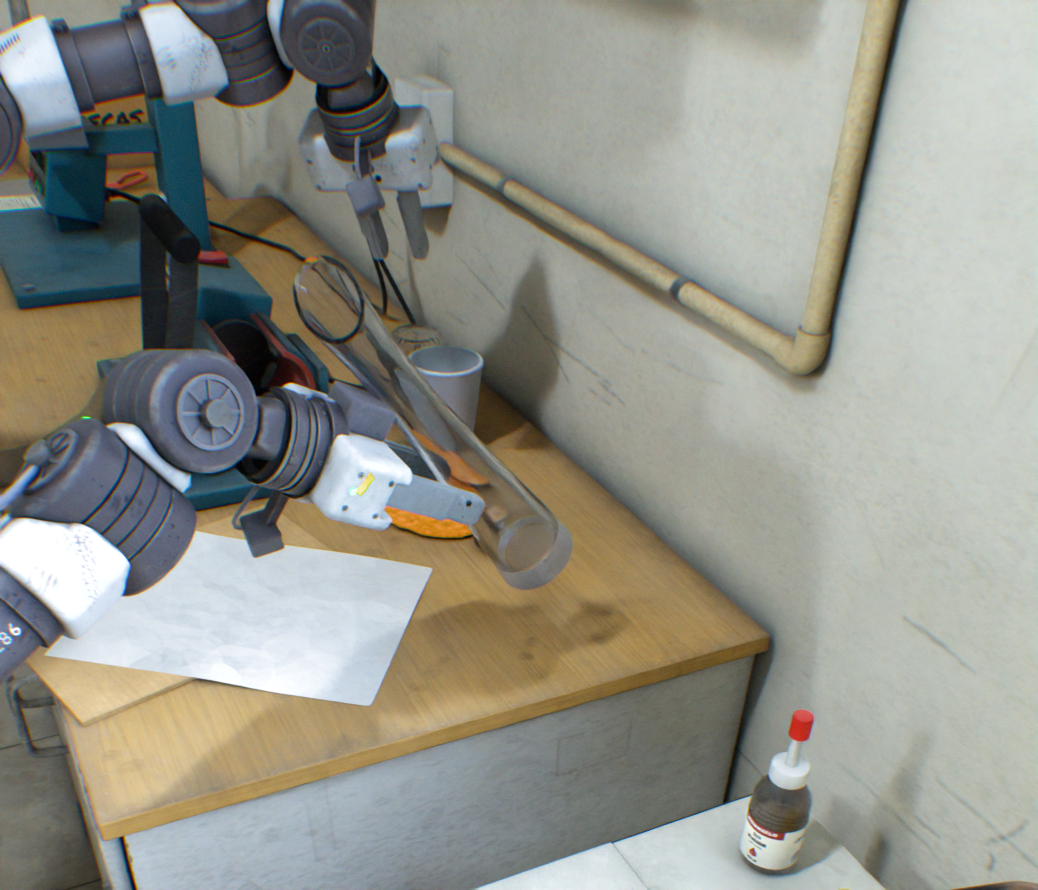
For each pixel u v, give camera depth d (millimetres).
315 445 709
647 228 1034
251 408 668
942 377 771
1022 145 672
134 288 1583
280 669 933
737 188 909
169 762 842
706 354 1003
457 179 1358
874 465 851
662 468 1115
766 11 831
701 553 1092
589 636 993
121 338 1472
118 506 625
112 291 1572
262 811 872
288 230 1861
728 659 999
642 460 1145
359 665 944
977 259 721
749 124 878
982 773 832
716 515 1053
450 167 1360
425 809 956
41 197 1703
